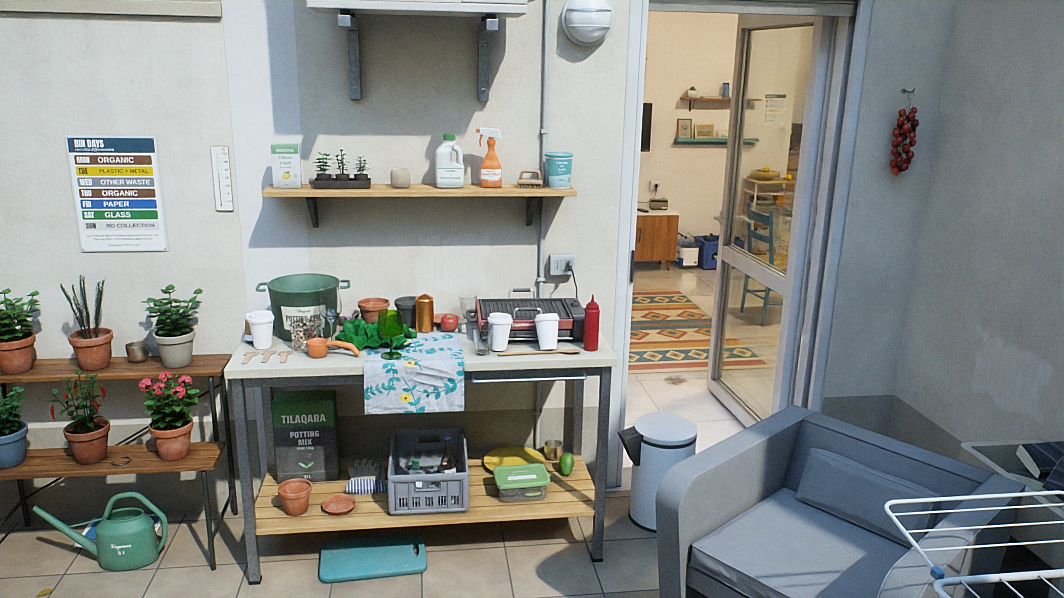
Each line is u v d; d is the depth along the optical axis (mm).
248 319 2834
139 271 3098
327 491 3168
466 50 3034
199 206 3060
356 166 3098
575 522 3392
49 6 2786
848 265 3500
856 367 3648
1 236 2994
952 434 3311
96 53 2866
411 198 3161
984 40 3079
